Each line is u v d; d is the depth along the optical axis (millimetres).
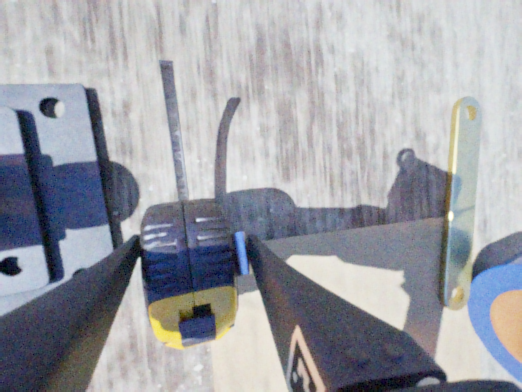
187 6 209
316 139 247
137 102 200
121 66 196
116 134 196
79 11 187
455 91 300
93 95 191
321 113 248
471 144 297
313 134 246
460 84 302
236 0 221
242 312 227
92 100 191
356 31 258
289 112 238
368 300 268
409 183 282
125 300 200
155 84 203
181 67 209
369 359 62
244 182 227
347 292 260
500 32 320
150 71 202
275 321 92
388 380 58
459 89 301
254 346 231
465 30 302
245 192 227
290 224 241
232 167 223
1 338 58
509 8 324
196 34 212
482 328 299
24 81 178
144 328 205
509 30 325
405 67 277
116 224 197
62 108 185
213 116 217
